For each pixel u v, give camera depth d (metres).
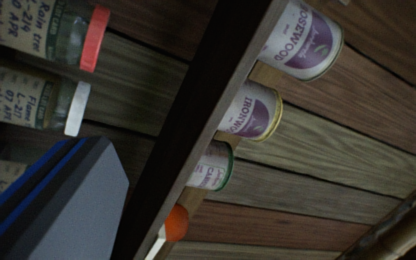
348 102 0.670
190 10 0.452
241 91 0.379
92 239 0.057
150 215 0.469
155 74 0.504
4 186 0.346
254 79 0.513
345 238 1.139
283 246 1.065
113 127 0.562
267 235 0.964
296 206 0.896
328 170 0.819
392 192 1.000
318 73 0.381
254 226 0.906
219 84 0.345
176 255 0.895
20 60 0.434
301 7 0.330
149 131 0.576
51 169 0.059
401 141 0.823
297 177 0.802
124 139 0.573
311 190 0.861
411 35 0.595
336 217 1.009
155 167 0.518
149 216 0.473
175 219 0.555
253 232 0.928
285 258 1.112
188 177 0.406
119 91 0.506
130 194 0.674
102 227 0.062
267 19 0.291
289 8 0.319
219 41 0.386
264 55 0.354
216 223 0.841
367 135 0.789
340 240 1.139
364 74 0.628
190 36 0.477
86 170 0.059
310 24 0.336
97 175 0.063
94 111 0.518
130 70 0.488
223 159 0.455
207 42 0.429
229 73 0.327
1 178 0.343
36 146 0.532
